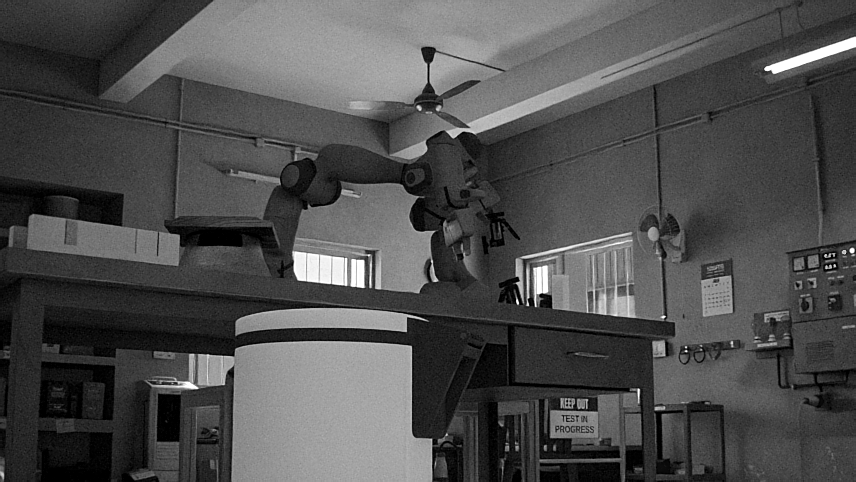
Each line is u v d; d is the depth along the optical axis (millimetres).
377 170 2983
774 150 7094
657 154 7983
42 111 7294
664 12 6559
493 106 7925
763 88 7217
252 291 1967
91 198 7716
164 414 7205
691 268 7610
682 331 7619
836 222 6632
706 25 6261
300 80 8066
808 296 6528
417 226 3577
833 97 6732
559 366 2446
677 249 7460
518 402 3304
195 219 2147
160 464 7007
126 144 7644
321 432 1608
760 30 6991
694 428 7430
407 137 8853
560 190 8873
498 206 9541
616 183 8333
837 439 6460
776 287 6974
